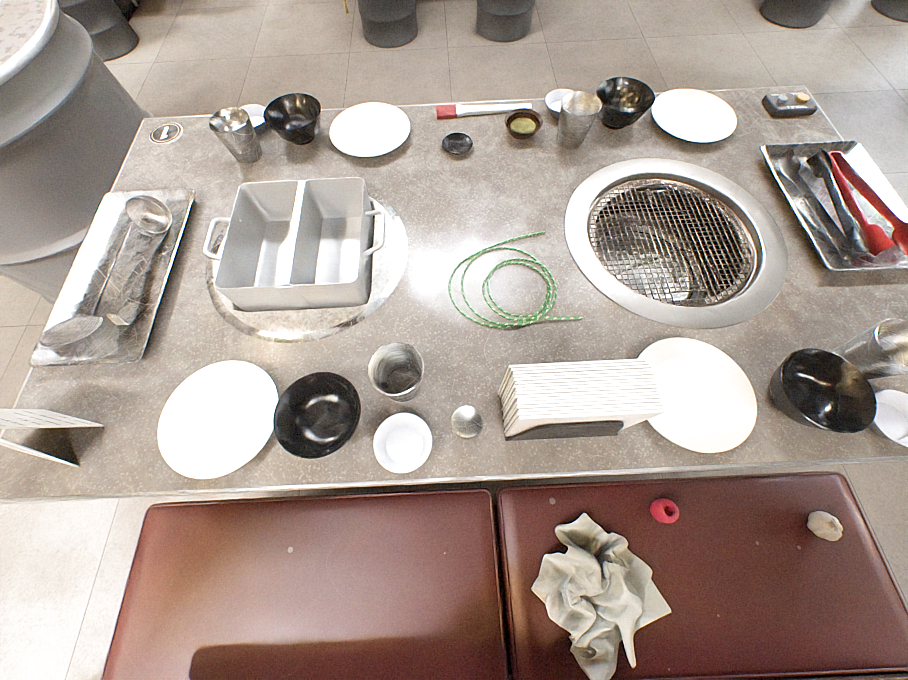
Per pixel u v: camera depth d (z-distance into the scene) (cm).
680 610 65.5
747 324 56.4
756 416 48.8
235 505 74.6
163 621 66.4
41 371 55.8
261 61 213.7
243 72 209.7
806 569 67.6
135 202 62.5
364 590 67.8
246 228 63.9
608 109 69.9
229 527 72.5
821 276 59.7
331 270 66.0
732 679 63.2
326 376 49.2
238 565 69.9
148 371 55.4
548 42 215.3
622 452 49.1
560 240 63.8
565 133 70.3
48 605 105.7
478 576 68.4
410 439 49.6
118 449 50.7
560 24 222.8
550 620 65.3
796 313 57.0
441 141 74.8
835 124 181.3
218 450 49.6
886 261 60.0
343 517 73.1
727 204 67.5
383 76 205.3
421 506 73.5
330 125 77.6
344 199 67.0
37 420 46.6
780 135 73.4
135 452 50.5
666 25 219.9
